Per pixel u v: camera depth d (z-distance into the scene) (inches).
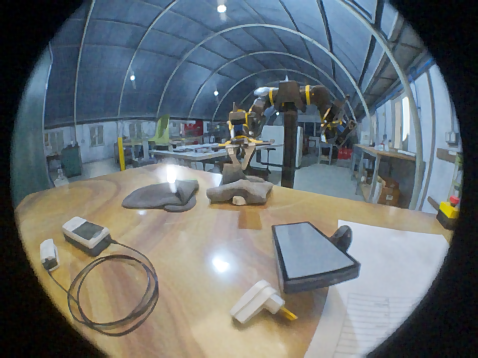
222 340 3.18
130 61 175.89
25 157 10.96
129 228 9.62
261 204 14.79
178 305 4.58
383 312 2.41
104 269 5.28
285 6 82.10
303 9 71.20
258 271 6.86
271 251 8.35
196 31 173.13
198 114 416.29
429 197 25.61
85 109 178.25
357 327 2.45
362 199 79.44
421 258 3.68
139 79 226.35
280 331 3.44
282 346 2.76
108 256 6.09
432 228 5.30
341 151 185.92
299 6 70.74
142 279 5.55
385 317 2.10
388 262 5.07
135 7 85.17
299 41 149.16
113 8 68.22
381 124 97.51
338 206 13.32
